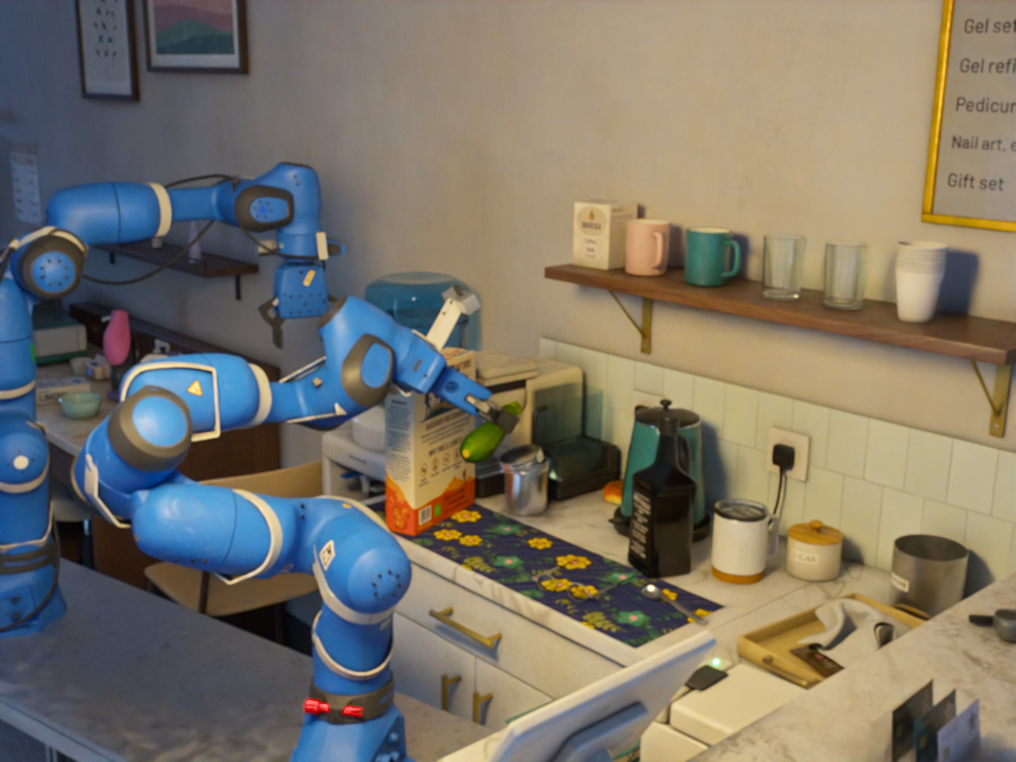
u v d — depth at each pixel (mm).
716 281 2049
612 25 2286
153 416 1451
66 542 4014
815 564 1967
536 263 2551
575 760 1089
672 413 2138
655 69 2226
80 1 3966
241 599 2910
